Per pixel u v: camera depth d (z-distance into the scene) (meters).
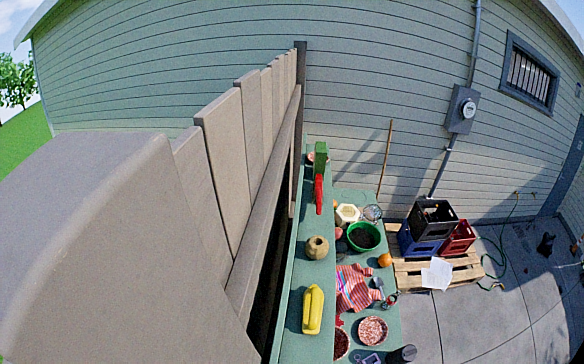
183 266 0.083
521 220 1.898
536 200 1.645
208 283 0.110
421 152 1.754
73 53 1.677
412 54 1.327
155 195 0.065
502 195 1.776
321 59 1.508
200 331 0.095
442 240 1.571
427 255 1.713
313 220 0.865
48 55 1.693
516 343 0.577
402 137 1.719
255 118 0.455
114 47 1.628
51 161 0.054
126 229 0.051
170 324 0.068
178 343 0.071
